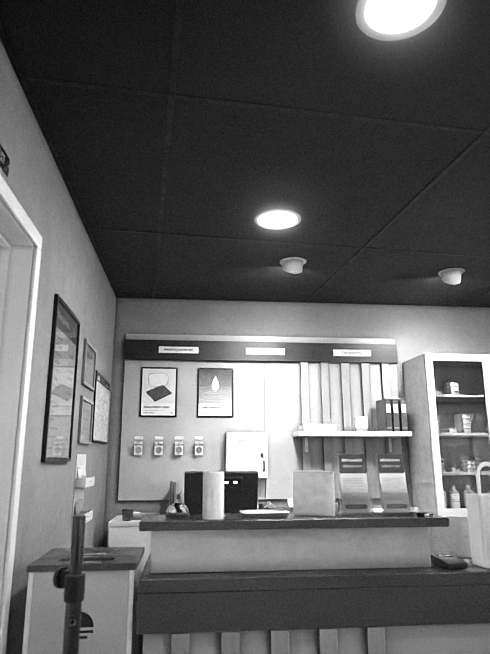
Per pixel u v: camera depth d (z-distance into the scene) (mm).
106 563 1783
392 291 4093
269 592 1797
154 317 4217
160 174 2408
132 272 3664
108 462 3938
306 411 4120
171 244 3190
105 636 1737
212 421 4057
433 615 1831
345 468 2004
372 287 3996
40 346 2132
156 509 3897
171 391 4069
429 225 2939
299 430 4032
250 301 4324
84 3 1505
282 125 2057
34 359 2055
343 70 1767
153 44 1654
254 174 2410
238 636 1759
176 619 1751
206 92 1871
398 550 1970
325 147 2203
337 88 1853
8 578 1764
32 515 2071
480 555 1983
